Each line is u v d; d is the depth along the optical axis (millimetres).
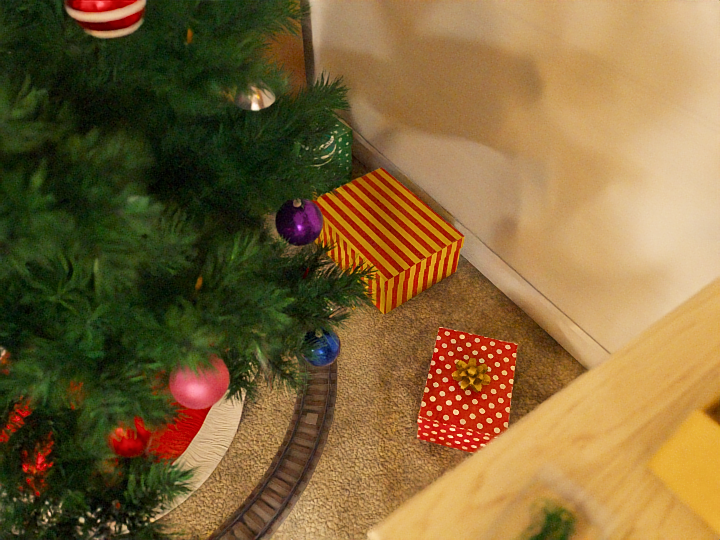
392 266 1201
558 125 969
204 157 750
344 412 1107
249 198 707
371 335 1228
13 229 394
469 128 1172
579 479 360
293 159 723
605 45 830
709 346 428
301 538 952
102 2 420
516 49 975
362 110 1513
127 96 575
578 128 936
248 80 584
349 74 1489
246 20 626
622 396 400
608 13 804
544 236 1121
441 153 1293
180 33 576
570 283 1116
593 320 1106
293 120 760
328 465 1036
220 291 580
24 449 670
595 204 976
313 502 992
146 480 613
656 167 846
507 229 1210
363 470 1030
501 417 1003
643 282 961
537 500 336
